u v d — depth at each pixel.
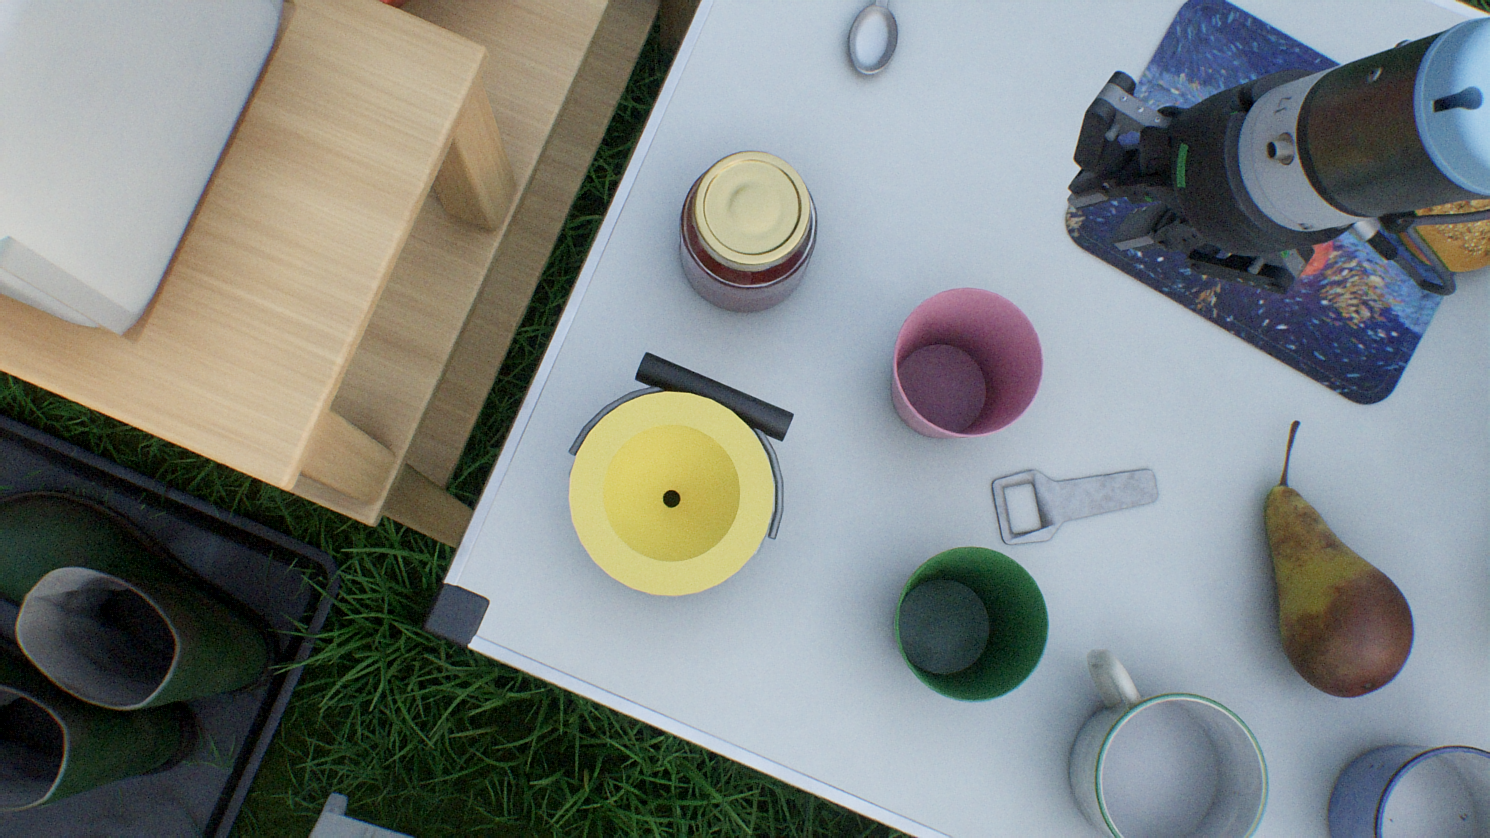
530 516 1.036
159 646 1.549
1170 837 1.024
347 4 0.845
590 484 0.910
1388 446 1.063
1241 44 1.089
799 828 1.584
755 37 1.079
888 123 1.076
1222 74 1.086
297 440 0.817
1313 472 1.059
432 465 1.461
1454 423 1.066
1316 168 0.744
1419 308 1.072
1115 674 0.968
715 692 1.028
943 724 1.031
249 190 0.831
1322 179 0.744
